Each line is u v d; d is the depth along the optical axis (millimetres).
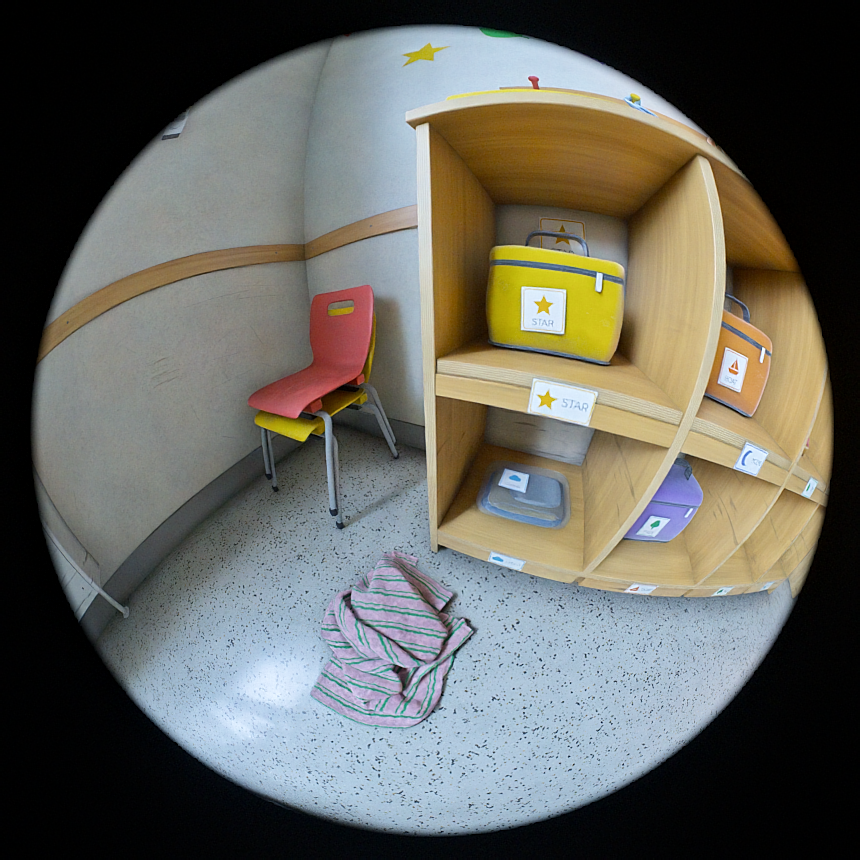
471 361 277
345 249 611
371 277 633
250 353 627
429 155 145
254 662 234
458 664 298
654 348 245
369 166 414
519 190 287
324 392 493
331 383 549
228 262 423
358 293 586
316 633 334
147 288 218
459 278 296
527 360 288
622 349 391
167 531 384
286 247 583
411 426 852
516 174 228
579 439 582
